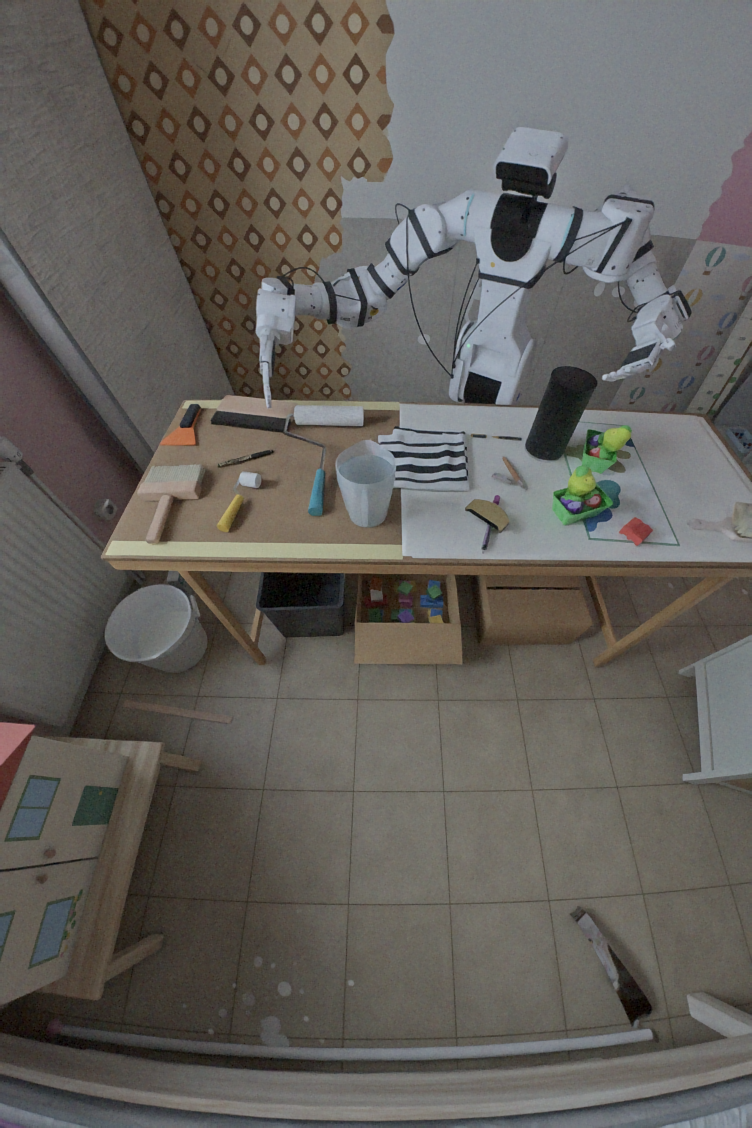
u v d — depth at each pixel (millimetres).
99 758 853
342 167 1389
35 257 932
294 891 1052
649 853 1110
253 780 1215
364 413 1034
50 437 1201
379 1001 918
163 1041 834
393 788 1212
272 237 1581
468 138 1315
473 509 807
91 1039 820
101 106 1107
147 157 1341
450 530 807
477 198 824
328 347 1994
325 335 1941
